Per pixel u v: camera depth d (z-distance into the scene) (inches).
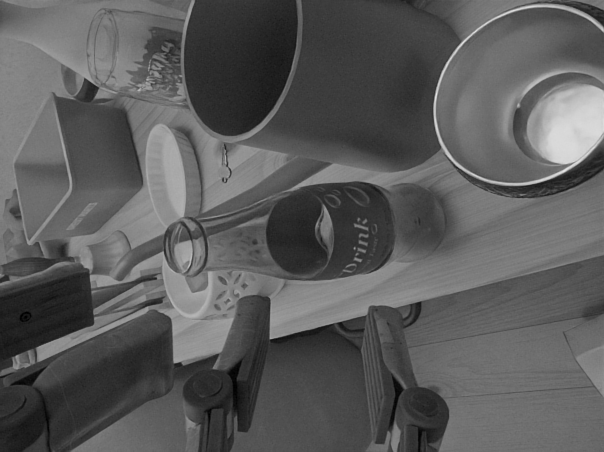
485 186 7.84
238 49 11.15
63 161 28.86
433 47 10.51
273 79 12.43
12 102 25.23
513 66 9.03
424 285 13.13
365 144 10.45
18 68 22.74
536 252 10.99
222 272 14.33
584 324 36.30
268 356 48.44
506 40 8.49
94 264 24.83
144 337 4.93
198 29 10.05
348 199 9.17
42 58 22.55
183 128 21.33
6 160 31.22
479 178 7.64
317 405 45.78
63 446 4.29
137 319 5.13
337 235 8.57
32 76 23.63
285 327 17.31
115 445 33.87
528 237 11.09
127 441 34.32
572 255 10.46
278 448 40.54
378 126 10.04
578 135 10.15
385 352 5.77
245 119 11.14
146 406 37.70
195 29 10.00
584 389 40.59
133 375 4.82
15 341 5.77
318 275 8.84
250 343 5.79
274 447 40.28
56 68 23.58
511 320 44.61
